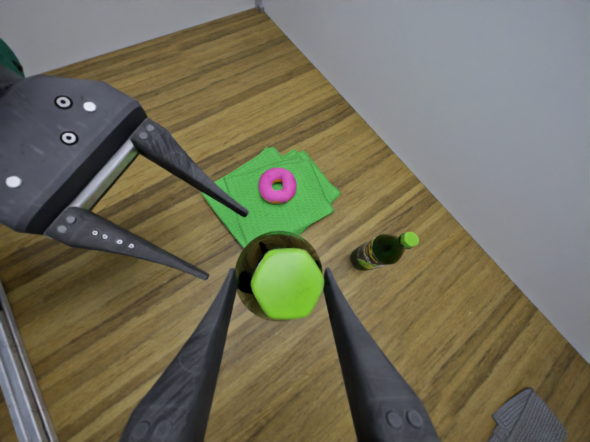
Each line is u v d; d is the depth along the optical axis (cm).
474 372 52.8
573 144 38.8
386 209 64.5
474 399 51.0
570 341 57.0
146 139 13.9
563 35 33.8
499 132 46.4
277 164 62.5
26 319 47.0
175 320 49.9
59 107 12.1
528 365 54.6
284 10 77.9
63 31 63.0
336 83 76.0
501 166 49.3
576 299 50.9
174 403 7.1
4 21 55.8
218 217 58.5
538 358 55.4
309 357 50.3
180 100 69.3
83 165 12.5
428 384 51.0
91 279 50.7
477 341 55.2
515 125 43.8
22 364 43.6
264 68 77.3
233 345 49.5
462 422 49.3
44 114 11.8
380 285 57.2
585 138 37.4
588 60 33.2
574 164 40.0
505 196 51.8
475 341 55.1
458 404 50.3
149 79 70.6
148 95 68.6
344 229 61.1
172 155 14.4
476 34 41.5
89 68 69.6
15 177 11.1
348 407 48.0
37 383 43.7
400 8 49.3
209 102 70.2
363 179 66.9
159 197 58.6
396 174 68.8
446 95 50.8
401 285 57.7
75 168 12.2
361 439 7.9
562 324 56.4
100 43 69.5
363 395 7.8
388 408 7.2
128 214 56.3
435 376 51.7
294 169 62.4
